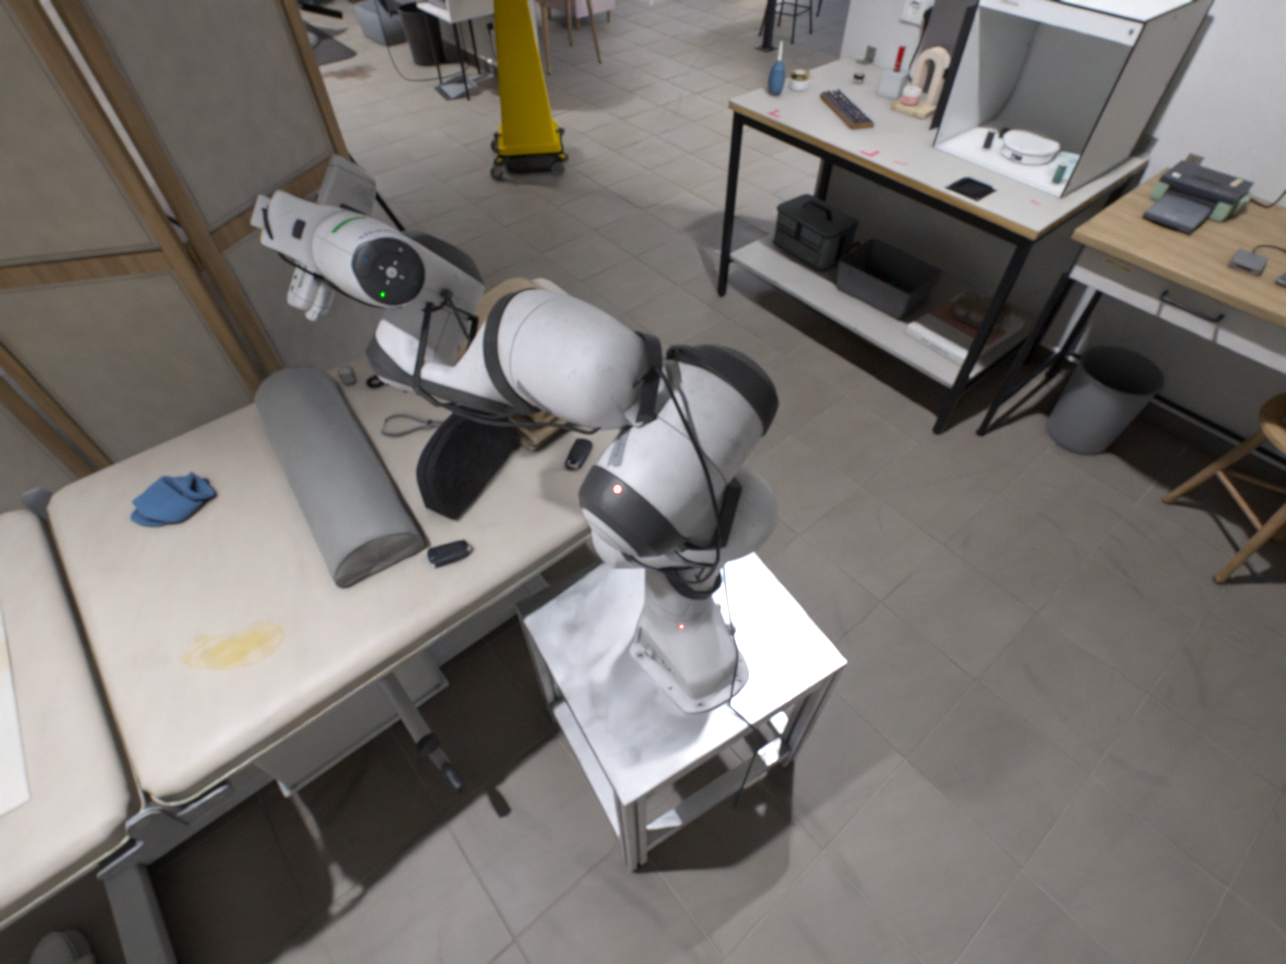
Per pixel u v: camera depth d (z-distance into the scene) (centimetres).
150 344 138.8
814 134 202.5
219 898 140.1
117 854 89.8
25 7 95.3
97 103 106.4
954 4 202.2
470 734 161.8
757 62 453.2
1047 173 184.8
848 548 196.1
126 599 106.6
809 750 158.8
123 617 104.6
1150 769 155.6
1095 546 196.1
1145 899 138.9
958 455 219.7
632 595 124.5
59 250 121.5
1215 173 173.6
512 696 167.8
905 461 218.2
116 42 105.5
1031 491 209.8
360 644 101.3
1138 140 187.8
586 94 418.3
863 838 146.6
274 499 119.8
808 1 541.9
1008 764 156.5
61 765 90.0
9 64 100.4
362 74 441.4
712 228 313.3
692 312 271.0
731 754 158.4
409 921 137.3
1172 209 169.7
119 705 96.1
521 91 321.0
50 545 116.6
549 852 145.2
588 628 120.2
